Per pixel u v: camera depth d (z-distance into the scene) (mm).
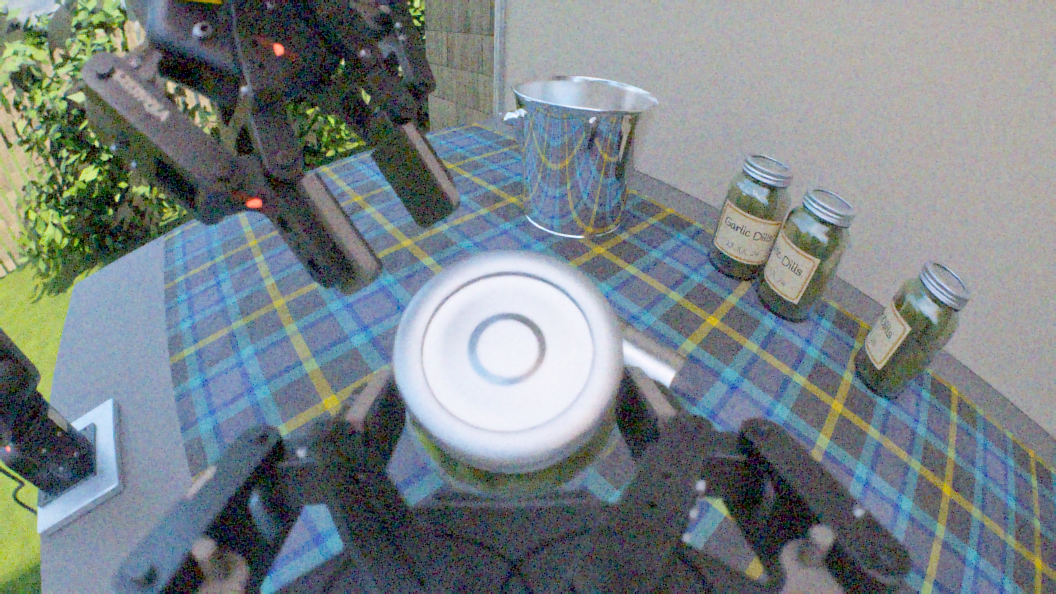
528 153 564
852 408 398
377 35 142
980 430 352
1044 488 261
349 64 118
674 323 497
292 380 399
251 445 79
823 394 415
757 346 473
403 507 60
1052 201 263
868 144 471
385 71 130
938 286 313
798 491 66
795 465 75
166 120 70
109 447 278
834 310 534
